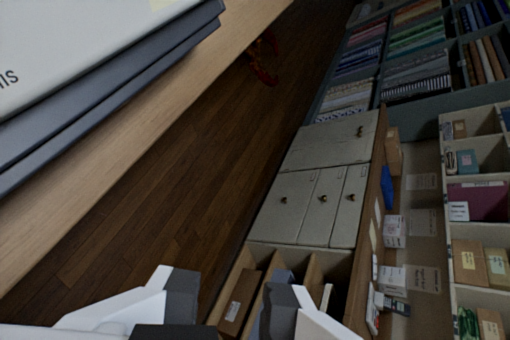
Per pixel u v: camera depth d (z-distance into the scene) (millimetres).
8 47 170
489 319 1008
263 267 1830
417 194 1849
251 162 2038
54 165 298
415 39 2933
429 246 1556
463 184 1441
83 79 236
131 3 241
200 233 1583
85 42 209
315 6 3361
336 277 1479
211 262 1637
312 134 2308
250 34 629
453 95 1899
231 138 1870
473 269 1143
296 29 2855
